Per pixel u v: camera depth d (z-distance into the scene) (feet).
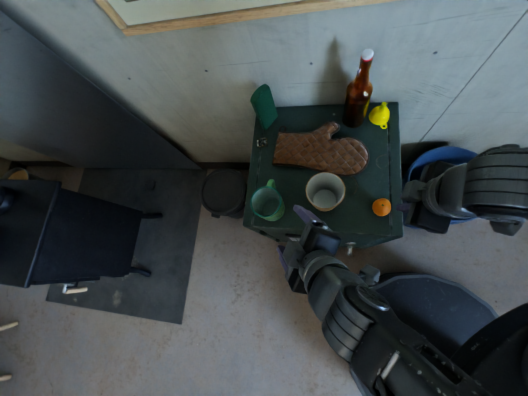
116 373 4.458
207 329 4.321
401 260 3.961
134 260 4.953
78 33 2.094
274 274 4.323
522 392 1.378
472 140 3.151
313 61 2.149
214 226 4.798
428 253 3.906
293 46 2.018
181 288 4.595
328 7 1.611
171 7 1.738
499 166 0.802
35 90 2.800
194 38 2.033
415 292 3.100
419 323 3.007
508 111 2.545
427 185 1.219
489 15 1.634
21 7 1.904
